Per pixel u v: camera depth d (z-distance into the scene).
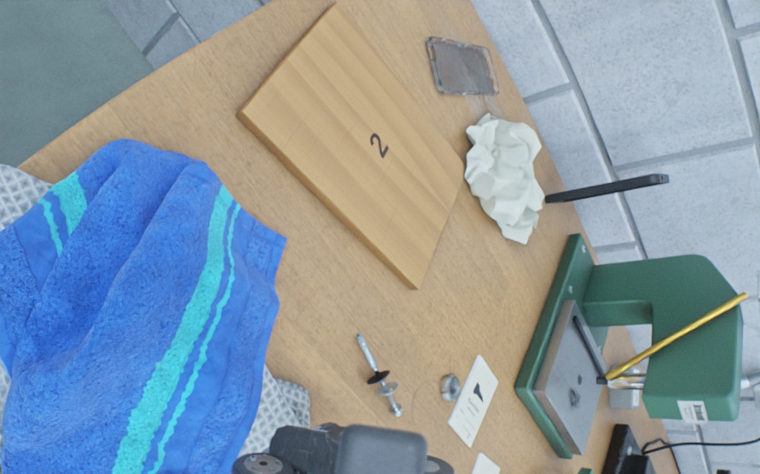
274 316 0.354
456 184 0.544
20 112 0.934
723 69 0.568
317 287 0.405
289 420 0.340
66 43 1.016
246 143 0.374
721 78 0.577
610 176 0.775
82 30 1.045
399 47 0.525
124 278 0.252
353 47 0.455
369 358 0.412
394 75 0.493
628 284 0.697
